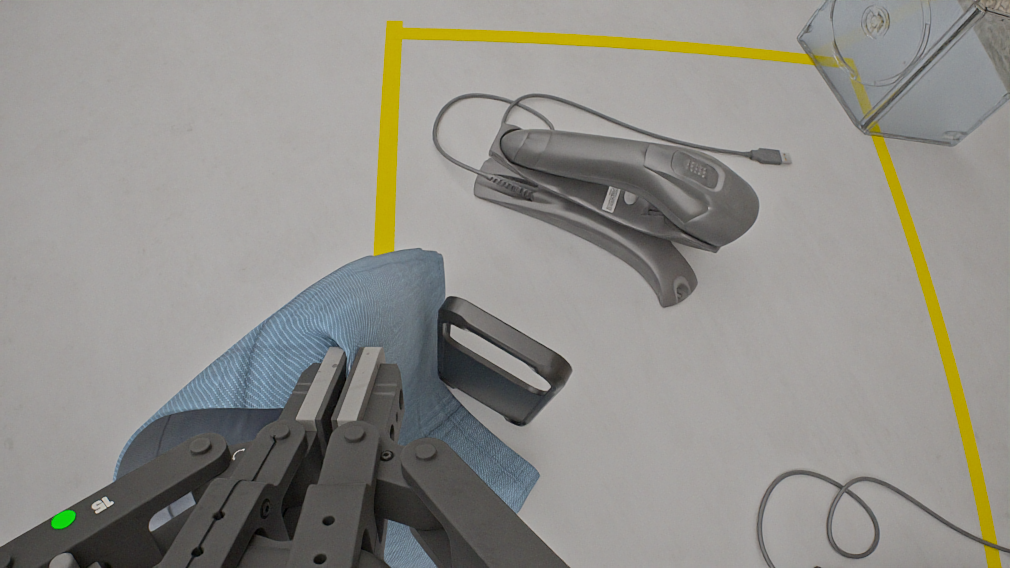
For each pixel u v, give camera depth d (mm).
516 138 447
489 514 116
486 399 418
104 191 465
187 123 501
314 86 534
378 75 548
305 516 108
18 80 498
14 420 384
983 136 639
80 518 109
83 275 435
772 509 433
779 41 644
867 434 467
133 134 490
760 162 563
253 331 179
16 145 471
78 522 108
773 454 450
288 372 172
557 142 432
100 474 380
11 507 360
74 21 534
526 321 469
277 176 491
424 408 392
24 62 507
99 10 543
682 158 409
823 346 494
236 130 505
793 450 454
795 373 481
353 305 193
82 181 466
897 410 479
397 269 276
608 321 478
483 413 436
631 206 460
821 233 542
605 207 460
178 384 413
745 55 625
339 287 206
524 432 434
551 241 500
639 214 456
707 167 412
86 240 446
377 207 492
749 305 501
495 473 400
